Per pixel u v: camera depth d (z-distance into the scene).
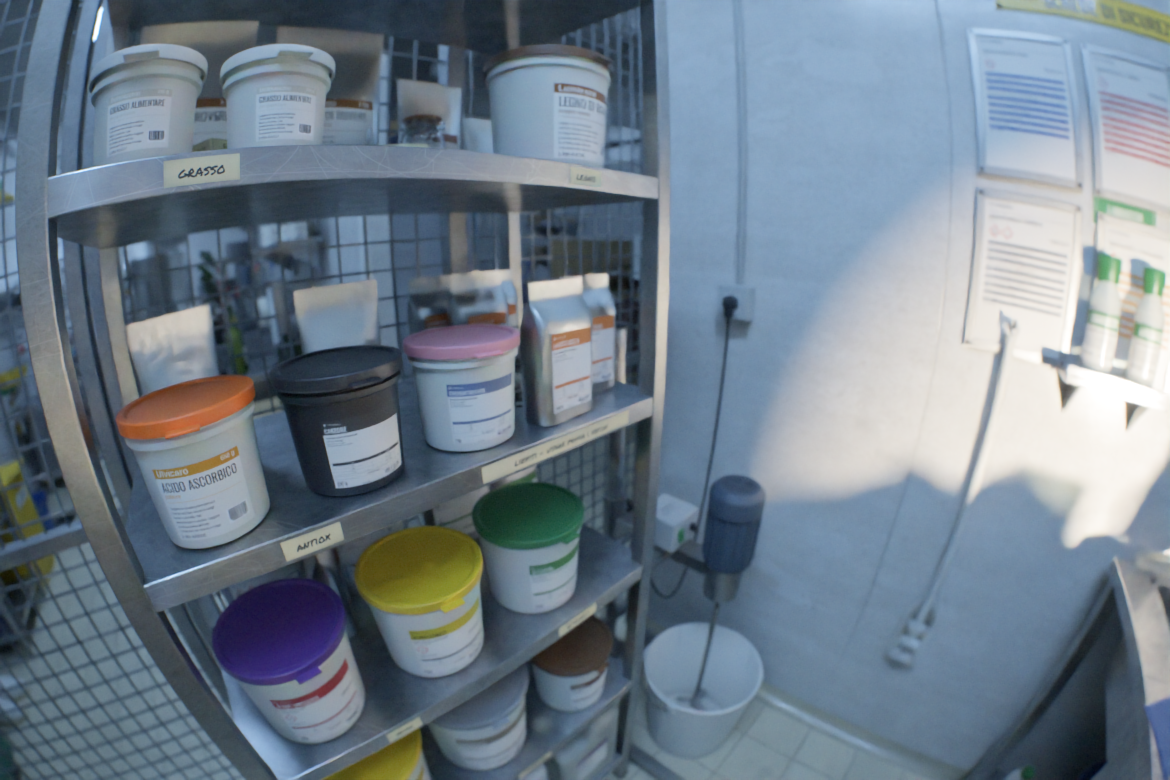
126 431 0.263
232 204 0.341
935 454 0.859
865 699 1.063
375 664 0.573
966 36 0.560
